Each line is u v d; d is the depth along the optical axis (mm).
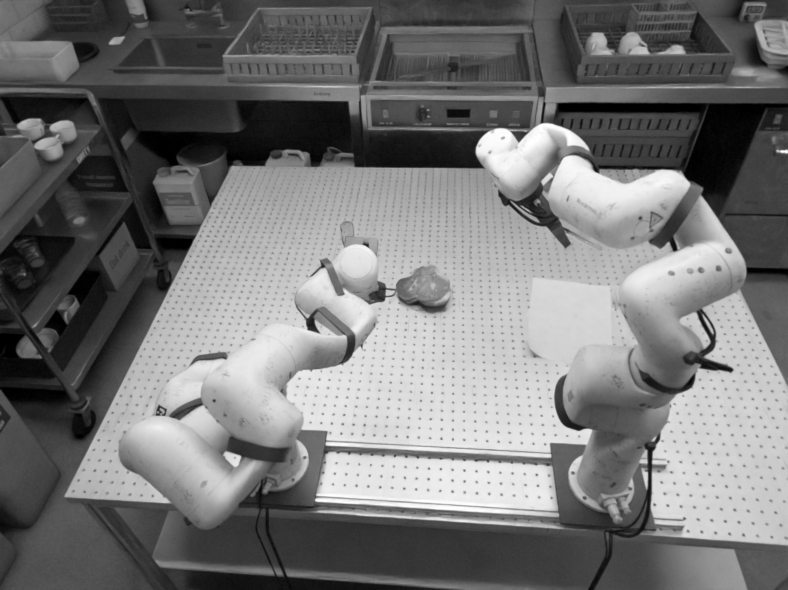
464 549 1624
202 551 1653
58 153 2061
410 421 1366
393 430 1351
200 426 880
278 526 1694
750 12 2403
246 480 762
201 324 1619
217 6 2576
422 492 1240
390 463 1292
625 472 1088
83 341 2284
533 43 2400
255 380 790
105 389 2365
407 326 1580
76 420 2151
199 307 1667
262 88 2179
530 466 1272
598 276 1685
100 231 2284
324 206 1988
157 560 1641
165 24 2725
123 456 770
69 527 1961
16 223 1799
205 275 1764
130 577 1837
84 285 2439
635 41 2209
